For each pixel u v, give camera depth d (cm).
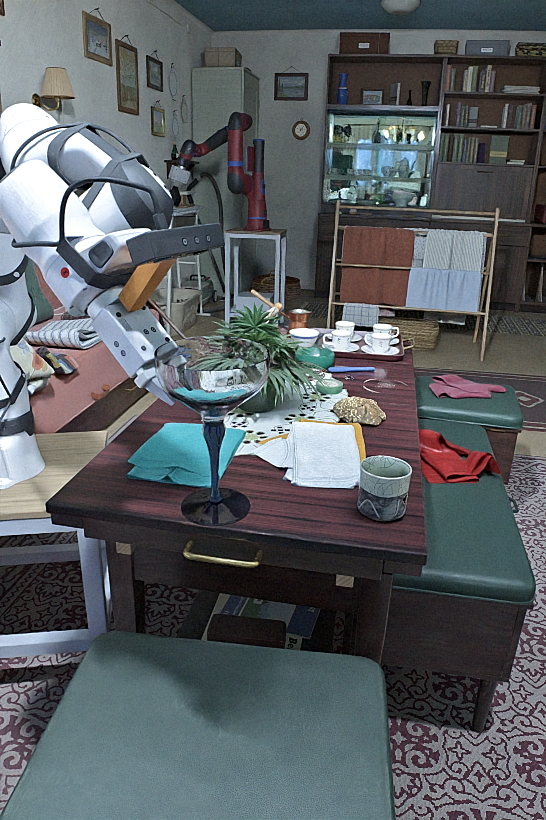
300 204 590.8
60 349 236.0
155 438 115.3
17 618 154.8
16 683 134.6
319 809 67.2
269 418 131.2
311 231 597.9
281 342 136.8
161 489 101.0
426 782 114.3
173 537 93.7
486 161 541.1
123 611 116.5
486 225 518.3
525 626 156.5
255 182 415.1
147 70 420.8
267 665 88.2
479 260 385.6
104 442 147.3
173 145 488.8
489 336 453.4
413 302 397.2
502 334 460.7
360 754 74.5
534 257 536.1
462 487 140.5
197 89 509.9
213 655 89.9
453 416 190.6
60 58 314.2
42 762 72.1
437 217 541.0
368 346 182.7
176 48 471.9
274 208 597.1
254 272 613.5
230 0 445.3
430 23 492.1
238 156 394.7
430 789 112.9
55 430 218.7
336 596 105.6
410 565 86.9
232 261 557.5
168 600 163.8
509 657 114.6
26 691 132.6
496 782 114.2
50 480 128.5
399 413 136.1
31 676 136.8
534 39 500.8
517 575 110.0
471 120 522.8
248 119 398.3
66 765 71.6
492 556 115.0
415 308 392.8
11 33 271.7
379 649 107.2
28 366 185.6
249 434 122.9
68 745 74.3
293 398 143.2
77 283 64.1
